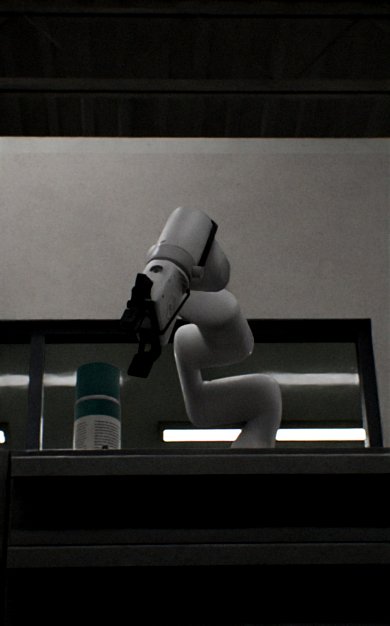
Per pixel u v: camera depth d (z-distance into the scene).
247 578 1.478
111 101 6.854
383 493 1.535
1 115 6.939
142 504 1.515
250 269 3.853
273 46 6.478
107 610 1.454
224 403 2.306
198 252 1.993
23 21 6.284
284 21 6.198
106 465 1.504
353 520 1.517
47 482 1.524
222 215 3.942
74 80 5.874
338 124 7.022
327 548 1.467
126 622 1.448
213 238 2.028
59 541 1.490
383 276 3.861
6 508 1.511
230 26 6.353
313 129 7.122
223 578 1.477
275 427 2.333
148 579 1.473
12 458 1.504
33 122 7.000
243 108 6.937
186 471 1.505
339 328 3.791
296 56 6.568
